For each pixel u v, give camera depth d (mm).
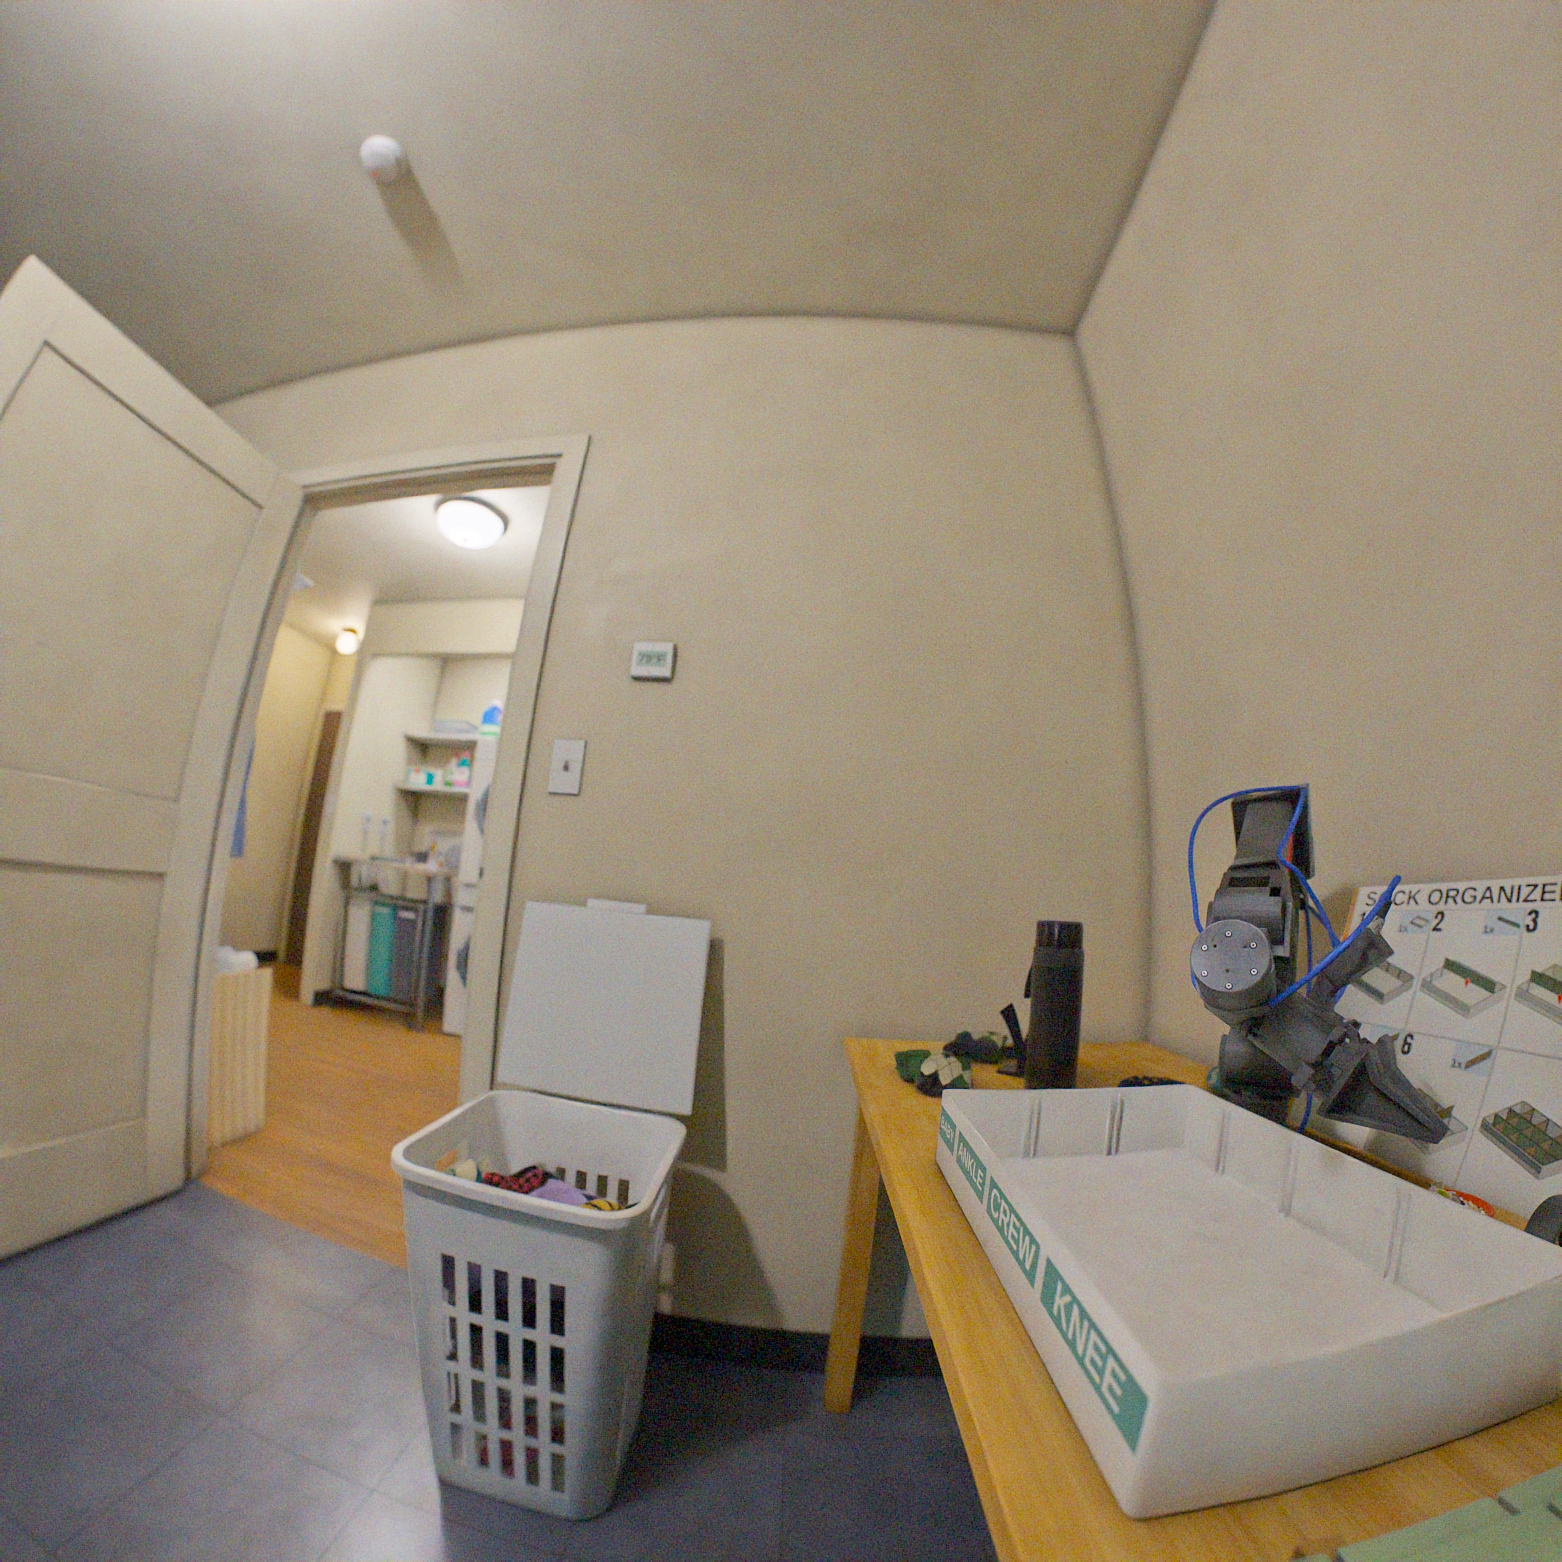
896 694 1173
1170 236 841
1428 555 449
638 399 1406
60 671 859
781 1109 1025
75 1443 386
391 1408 666
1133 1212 374
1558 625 309
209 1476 436
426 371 1531
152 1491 379
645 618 1262
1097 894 1051
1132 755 1099
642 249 1243
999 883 1076
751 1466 664
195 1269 826
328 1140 1541
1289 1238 297
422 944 3073
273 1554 368
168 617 1105
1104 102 754
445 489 1483
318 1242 1051
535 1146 941
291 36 648
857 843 1119
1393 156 361
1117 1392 167
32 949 800
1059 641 1164
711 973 1093
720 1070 1052
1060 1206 398
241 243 1087
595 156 997
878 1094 708
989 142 892
